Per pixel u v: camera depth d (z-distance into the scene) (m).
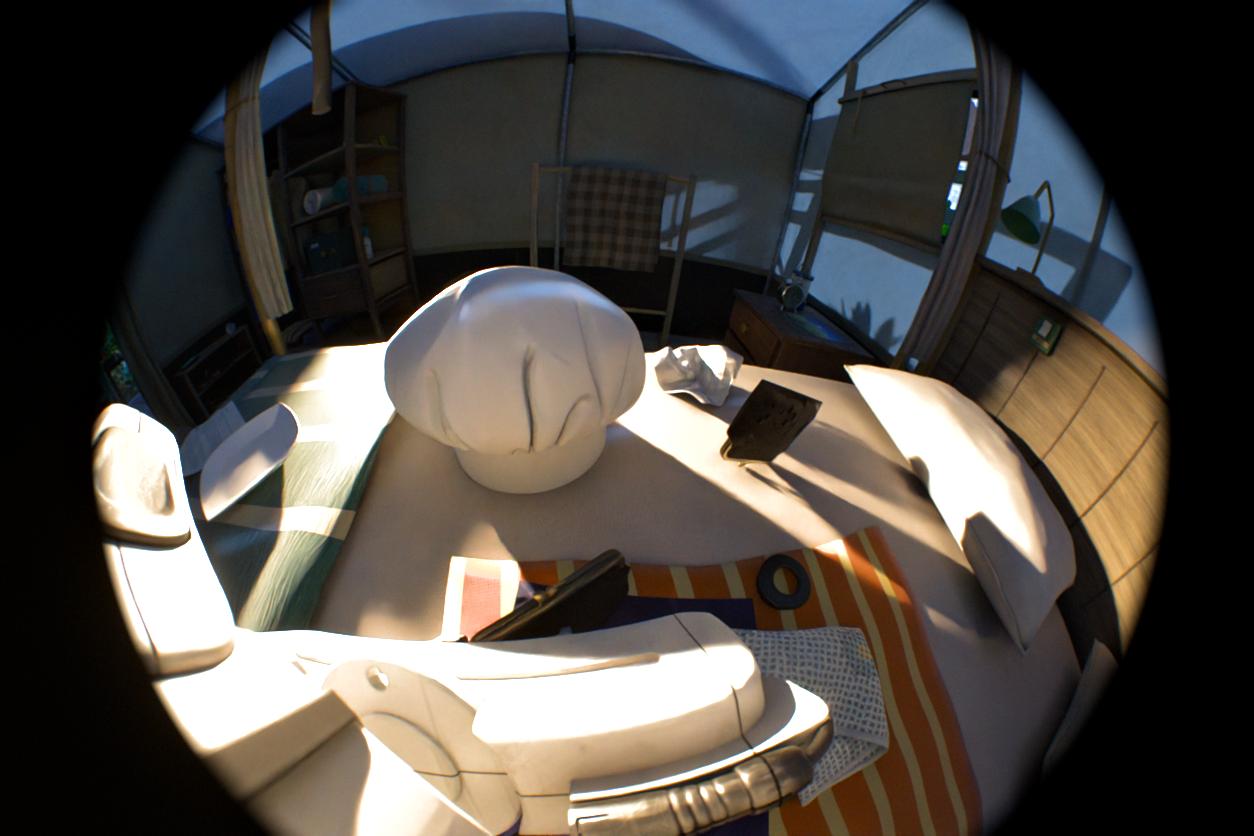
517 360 0.207
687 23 0.584
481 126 1.053
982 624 0.193
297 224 0.798
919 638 0.200
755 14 0.445
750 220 1.532
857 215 0.872
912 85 0.316
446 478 0.310
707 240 1.628
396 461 0.315
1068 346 0.199
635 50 0.810
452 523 0.271
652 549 0.283
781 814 0.100
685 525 0.306
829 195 0.993
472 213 1.426
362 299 1.192
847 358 0.850
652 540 0.290
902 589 0.248
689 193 1.247
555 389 0.219
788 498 0.345
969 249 0.376
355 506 0.243
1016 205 0.177
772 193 1.397
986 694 0.123
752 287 1.832
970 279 0.438
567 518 0.298
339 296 1.145
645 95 1.015
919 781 0.084
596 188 1.215
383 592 0.202
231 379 1.096
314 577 0.174
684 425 0.425
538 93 0.972
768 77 0.857
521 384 0.209
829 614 0.234
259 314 0.421
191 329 0.612
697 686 0.052
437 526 0.265
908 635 0.205
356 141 0.844
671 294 1.639
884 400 0.445
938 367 0.607
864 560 0.279
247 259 0.314
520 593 0.231
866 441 0.457
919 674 0.170
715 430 0.425
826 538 0.304
